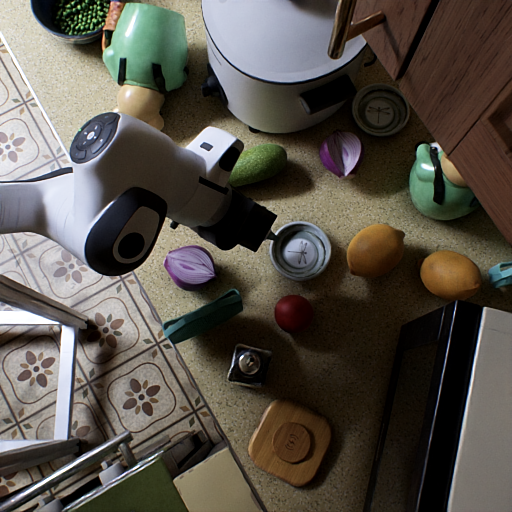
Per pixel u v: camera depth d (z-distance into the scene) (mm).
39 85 1053
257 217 781
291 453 900
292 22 843
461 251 993
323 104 876
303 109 938
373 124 1033
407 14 429
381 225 944
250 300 970
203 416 1806
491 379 671
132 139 665
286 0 848
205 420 1803
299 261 977
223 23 859
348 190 1015
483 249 994
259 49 846
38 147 1996
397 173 1023
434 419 663
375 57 1053
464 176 475
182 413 1807
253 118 978
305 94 879
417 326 842
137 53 947
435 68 432
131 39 944
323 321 964
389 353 953
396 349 937
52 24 1056
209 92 1003
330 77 869
